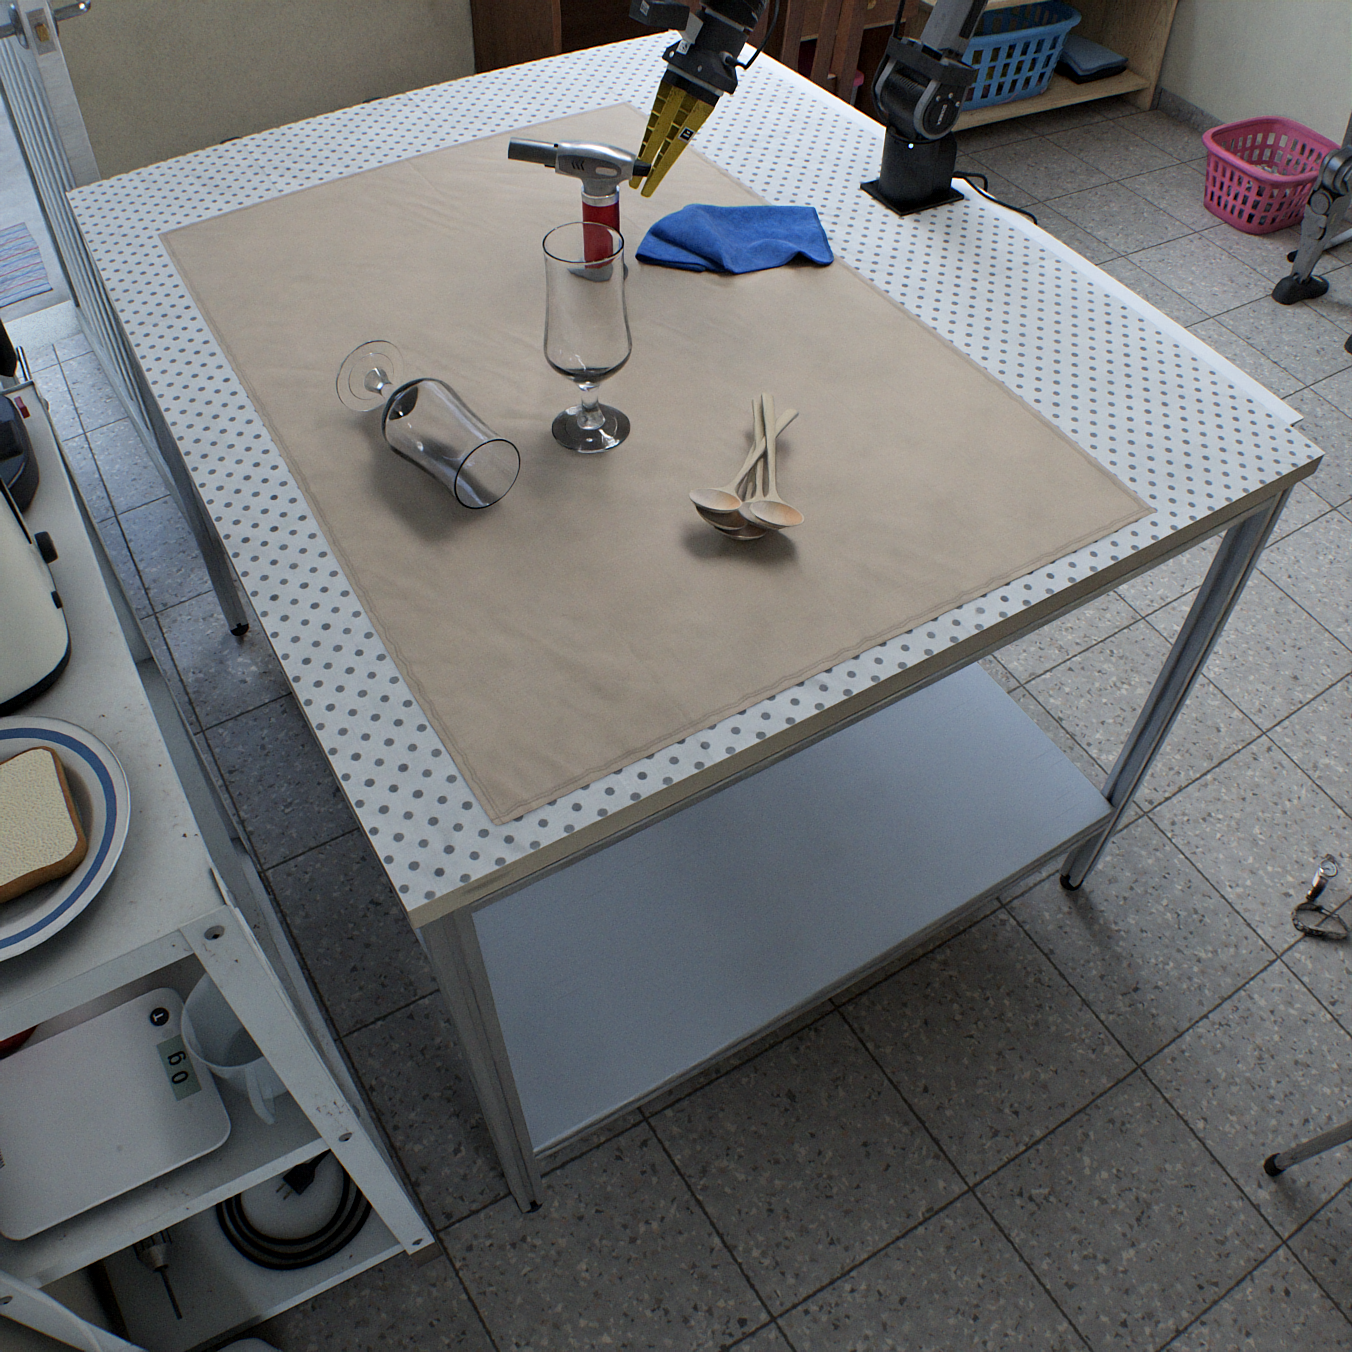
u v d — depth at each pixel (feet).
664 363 3.783
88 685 2.669
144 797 2.473
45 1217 3.011
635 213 4.399
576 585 3.160
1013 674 6.505
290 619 3.088
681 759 2.808
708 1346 4.340
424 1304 4.435
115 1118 3.207
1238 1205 4.623
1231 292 9.081
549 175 4.600
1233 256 9.456
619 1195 4.734
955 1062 5.093
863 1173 4.784
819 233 4.266
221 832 3.904
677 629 3.062
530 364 3.781
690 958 4.620
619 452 3.503
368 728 2.863
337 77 8.387
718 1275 4.521
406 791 2.748
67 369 8.363
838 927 4.703
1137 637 6.681
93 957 2.230
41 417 3.313
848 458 3.490
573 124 4.901
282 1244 4.196
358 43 8.284
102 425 7.924
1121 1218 4.618
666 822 5.020
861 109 9.866
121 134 7.825
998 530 3.300
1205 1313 4.344
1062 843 4.944
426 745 2.832
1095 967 5.372
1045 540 3.277
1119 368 3.812
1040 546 3.262
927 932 4.756
